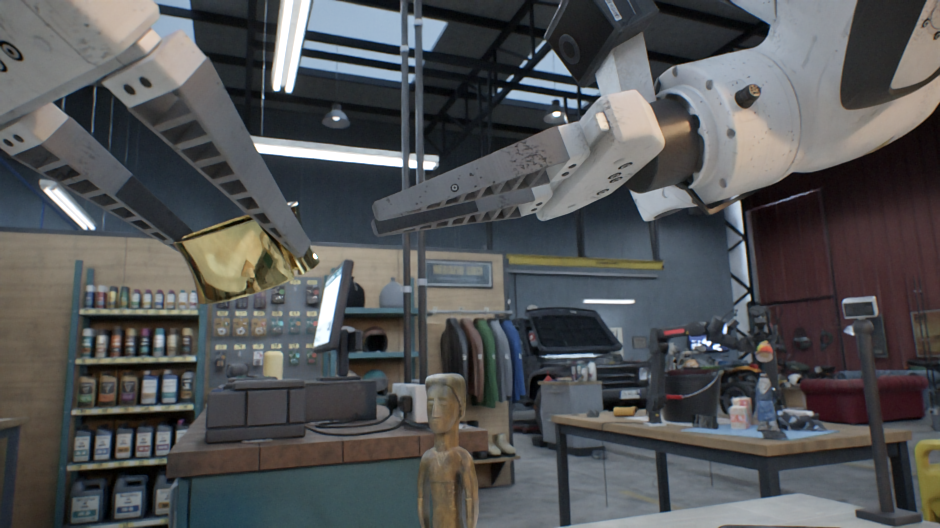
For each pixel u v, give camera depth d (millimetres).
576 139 302
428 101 13000
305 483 1201
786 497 1036
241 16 9689
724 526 470
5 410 4198
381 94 12601
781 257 16749
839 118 354
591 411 3437
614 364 8572
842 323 14825
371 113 13172
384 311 4888
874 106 356
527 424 9416
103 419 4405
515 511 4474
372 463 1256
